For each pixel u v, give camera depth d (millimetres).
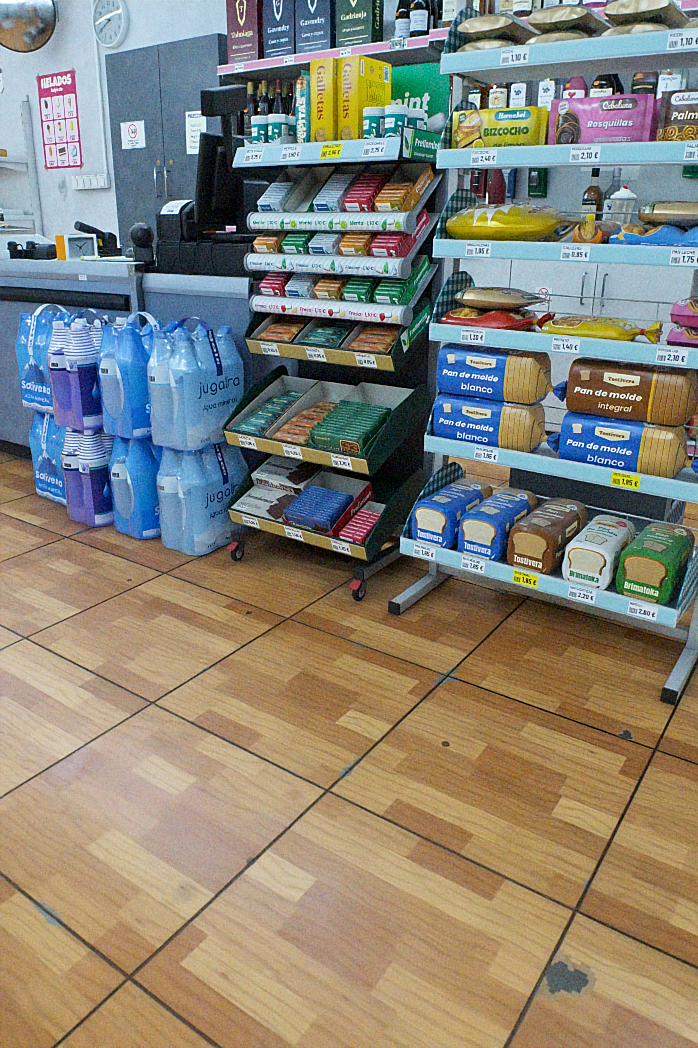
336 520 1997
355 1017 937
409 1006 951
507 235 1591
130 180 4397
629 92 2986
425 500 1800
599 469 1605
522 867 1167
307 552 2293
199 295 2299
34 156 5256
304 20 3388
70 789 1321
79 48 4719
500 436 1731
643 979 984
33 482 2889
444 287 1742
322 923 1069
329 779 1355
